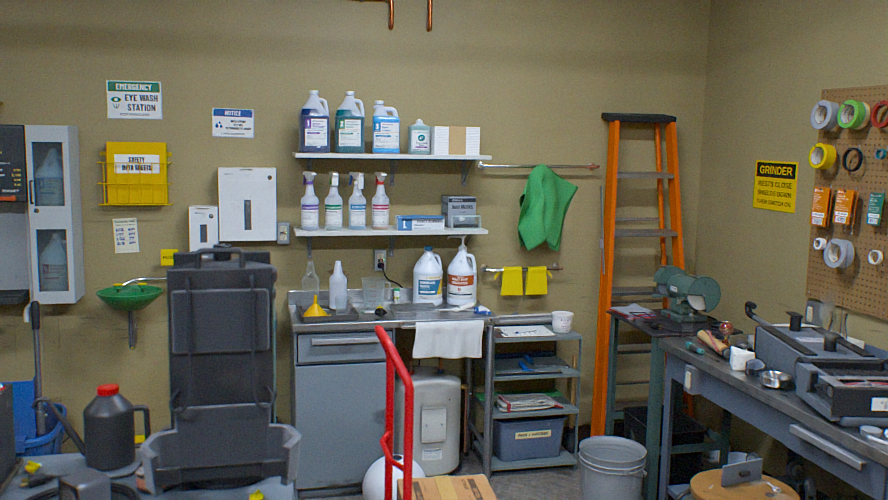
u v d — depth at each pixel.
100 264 3.923
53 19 3.730
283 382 4.209
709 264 4.510
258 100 3.988
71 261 3.684
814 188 3.548
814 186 3.549
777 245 3.922
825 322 3.600
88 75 3.796
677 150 4.544
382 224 4.003
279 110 4.017
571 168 4.331
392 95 4.136
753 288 4.115
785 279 3.867
